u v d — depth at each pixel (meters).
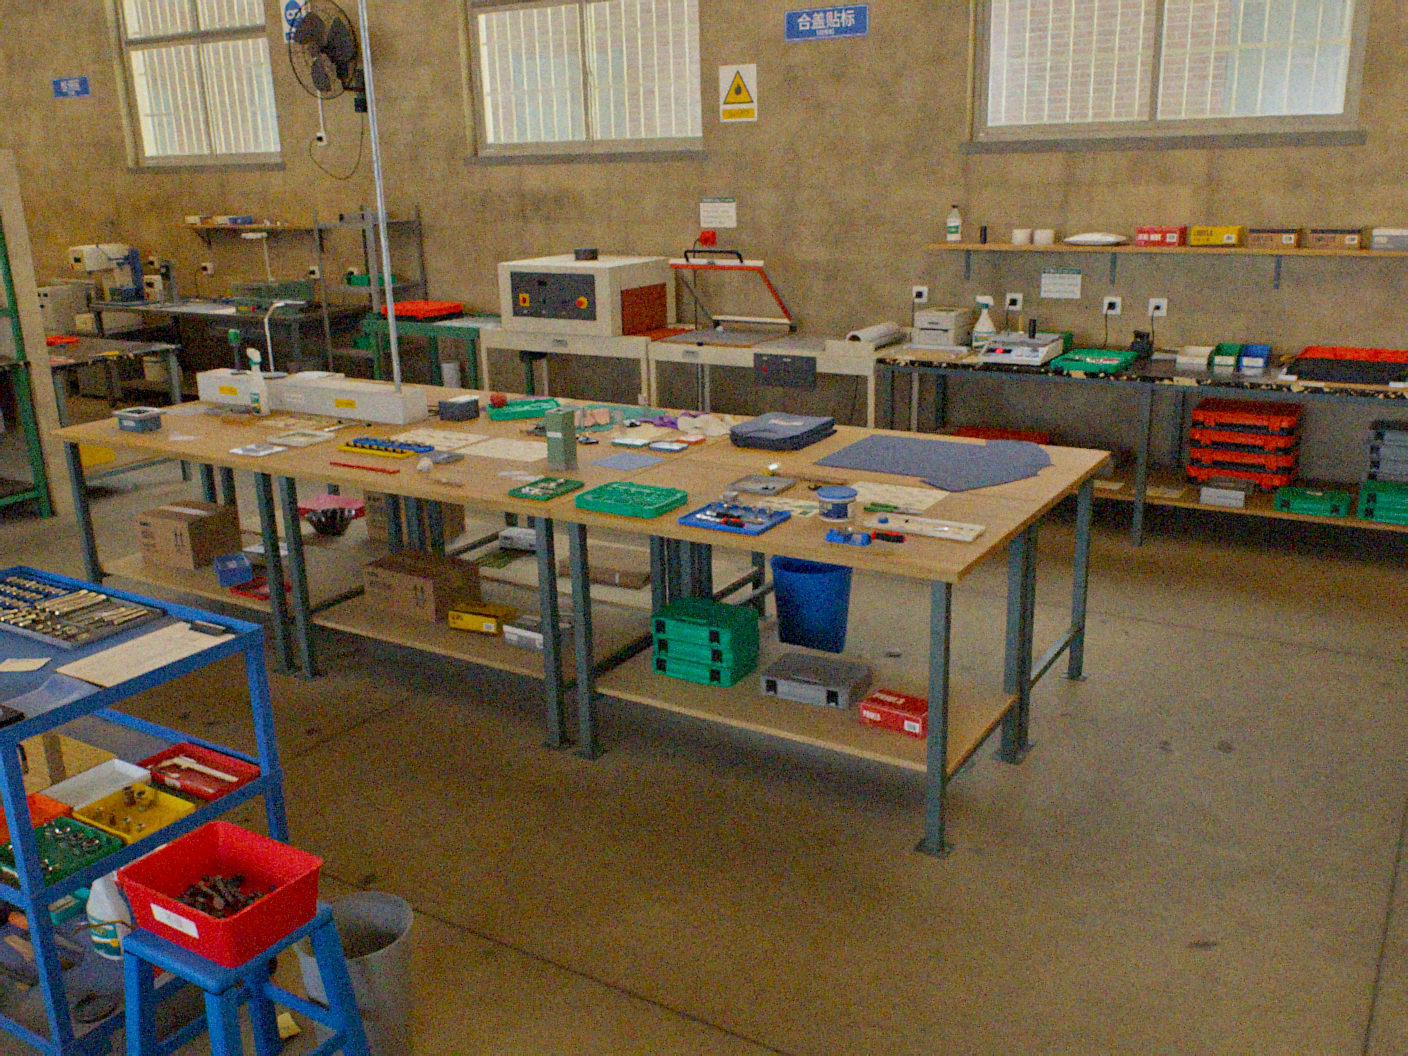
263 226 9.147
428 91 8.277
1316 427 5.955
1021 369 5.800
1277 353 5.963
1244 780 3.662
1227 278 5.996
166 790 2.737
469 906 3.158
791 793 3.664
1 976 2.660
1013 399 6.705
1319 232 5.562
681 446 4.382
